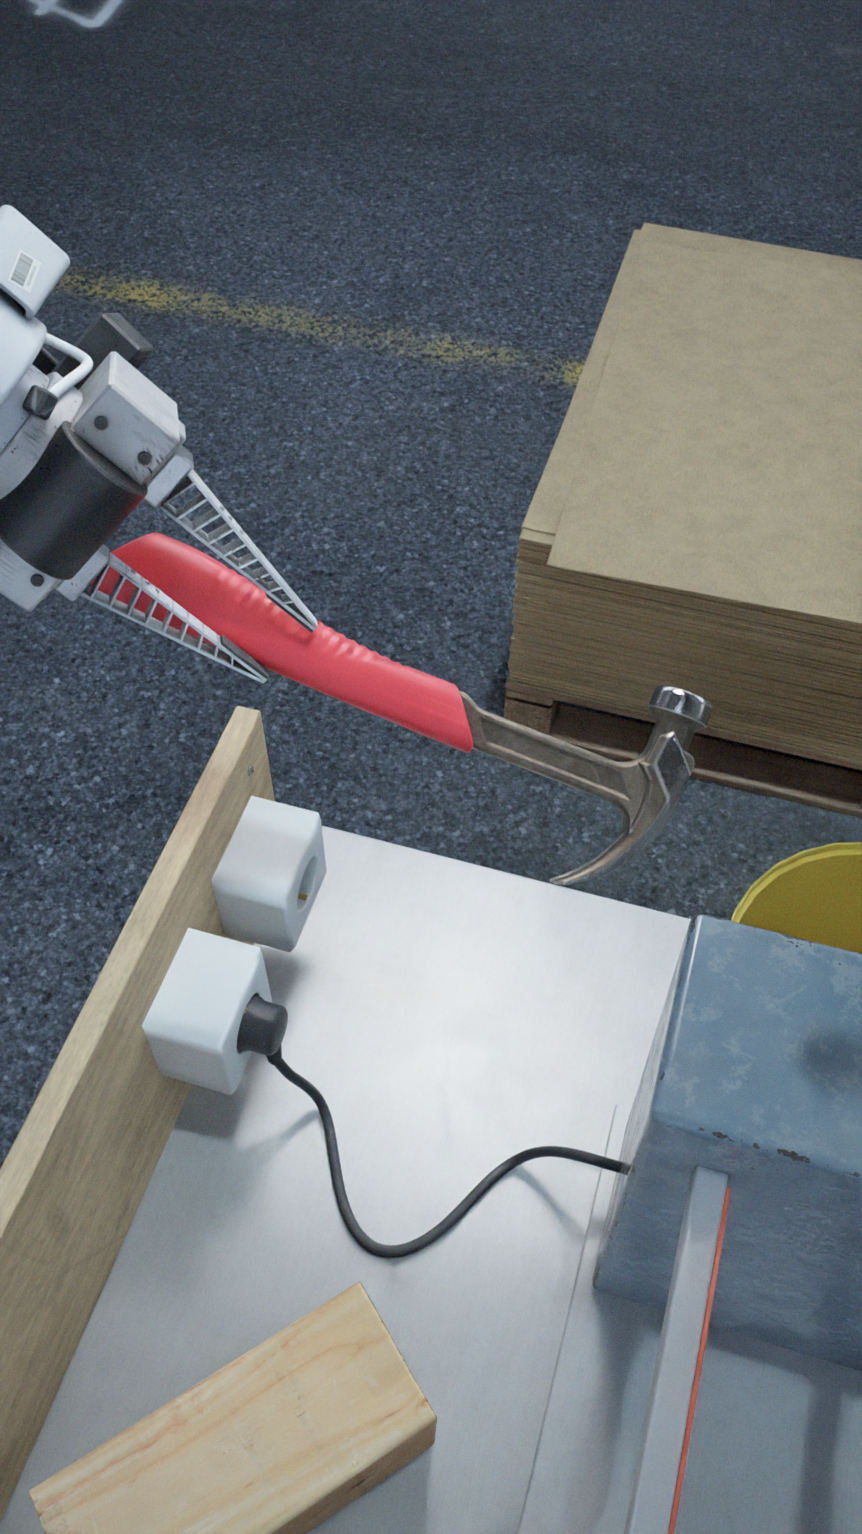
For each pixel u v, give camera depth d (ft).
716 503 5.896
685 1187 2.187
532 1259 2.839
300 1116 3.031
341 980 3.243
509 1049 3.134
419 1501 2.560
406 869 3.440
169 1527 2.276
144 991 2.612
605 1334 2.709
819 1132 2.005
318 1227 2.878
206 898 2.850
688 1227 2.045
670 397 6.353
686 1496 2.532
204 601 2.270
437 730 2.311
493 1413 2.655
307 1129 3.012
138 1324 2.755
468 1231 2.874
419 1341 2.737
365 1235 2.845
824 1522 2.506
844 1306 2.398
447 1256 2.842
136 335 2.173
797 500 5.910
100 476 1.898
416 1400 2.400
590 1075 3.095
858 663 5.802
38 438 1.915
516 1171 2.955
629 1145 2.499
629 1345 2.697
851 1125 2.012
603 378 6.440
